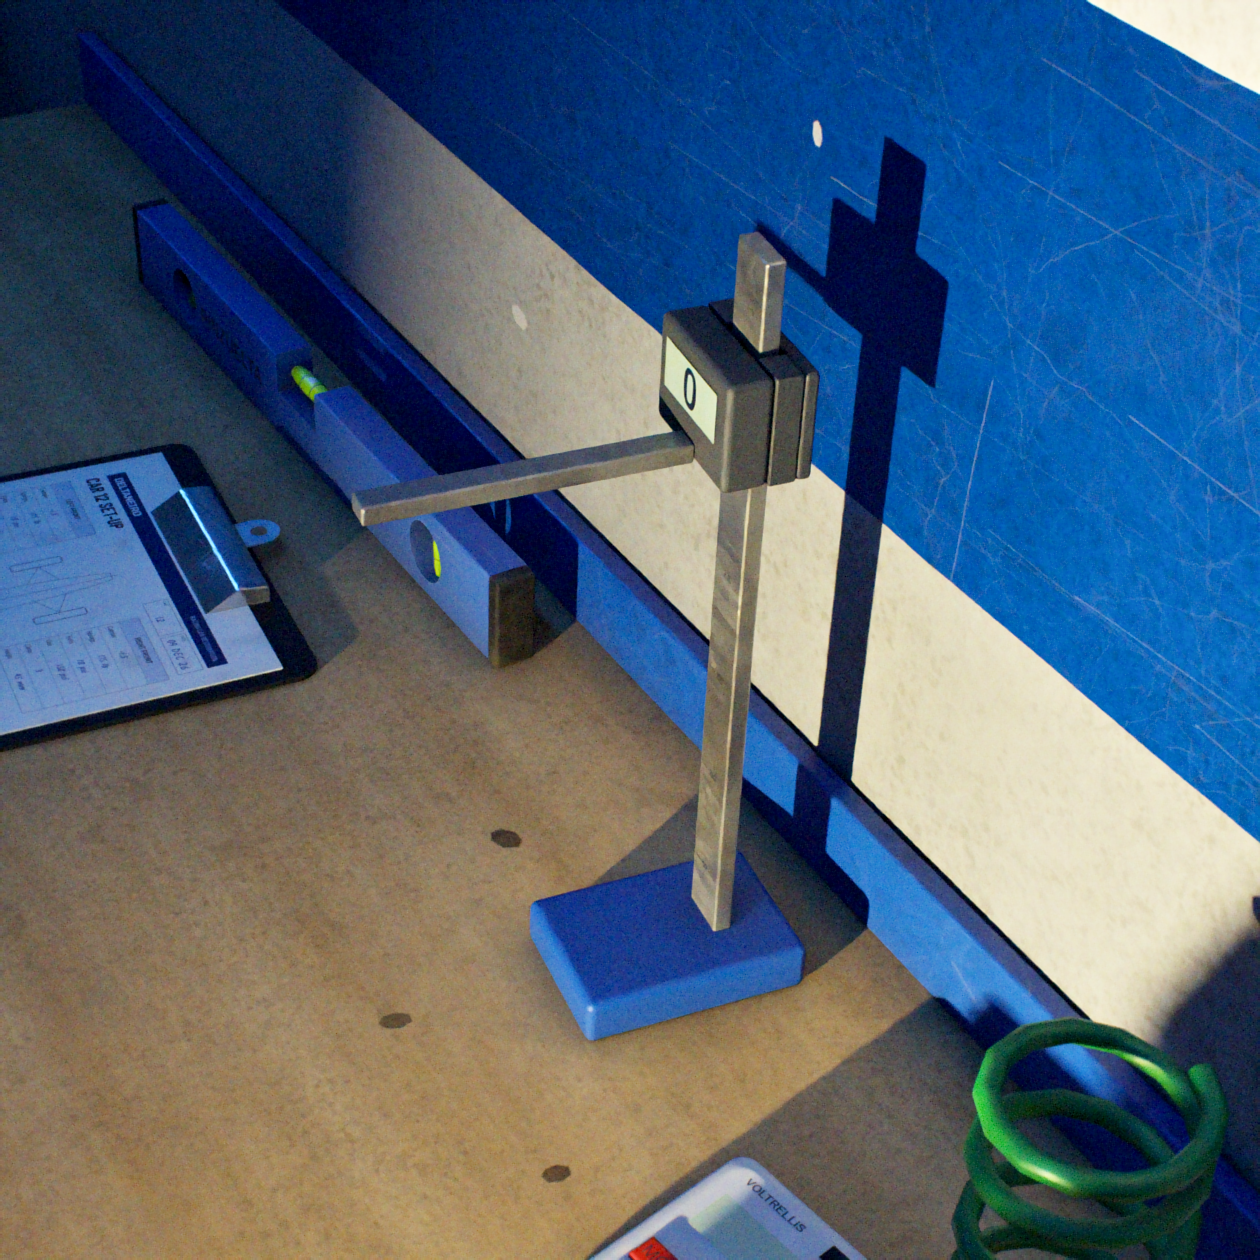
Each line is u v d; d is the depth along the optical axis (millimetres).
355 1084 991
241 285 1410
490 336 1275
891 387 962
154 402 1403
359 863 1096
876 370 968
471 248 1265
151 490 1322
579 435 1217
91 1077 989
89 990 1028
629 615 1193
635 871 1099
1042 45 826
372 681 1203
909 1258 932
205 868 1090
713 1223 918
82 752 1151
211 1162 956
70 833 1105
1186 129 778
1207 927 885
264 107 1461
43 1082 986
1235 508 807
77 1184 945
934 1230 943
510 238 1221
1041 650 925
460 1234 932
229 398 1409
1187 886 888
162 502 1313
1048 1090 779
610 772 1154
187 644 1214
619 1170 960
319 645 1224
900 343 948
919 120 898
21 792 1127
